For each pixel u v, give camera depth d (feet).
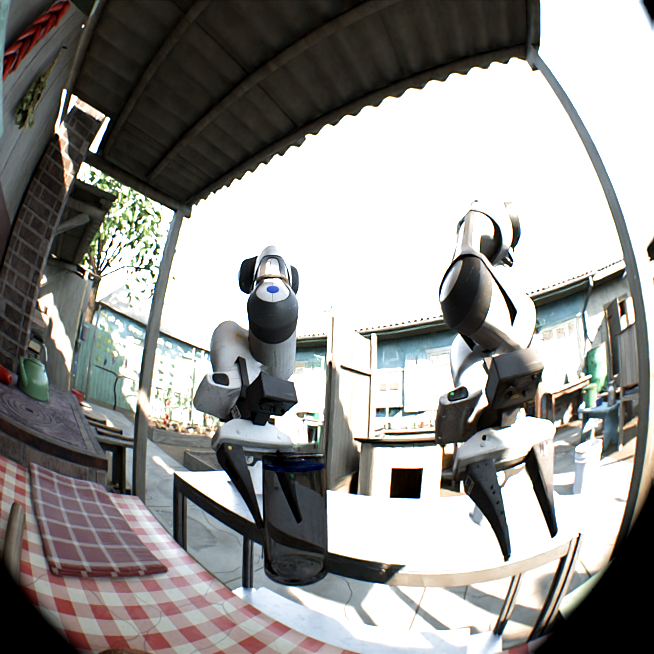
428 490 5.670
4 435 0.763
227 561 3.460
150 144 5.398
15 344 2.174
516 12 2.328
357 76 4.249
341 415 7.817
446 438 0.920
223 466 0.986
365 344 10.373
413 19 3.185
